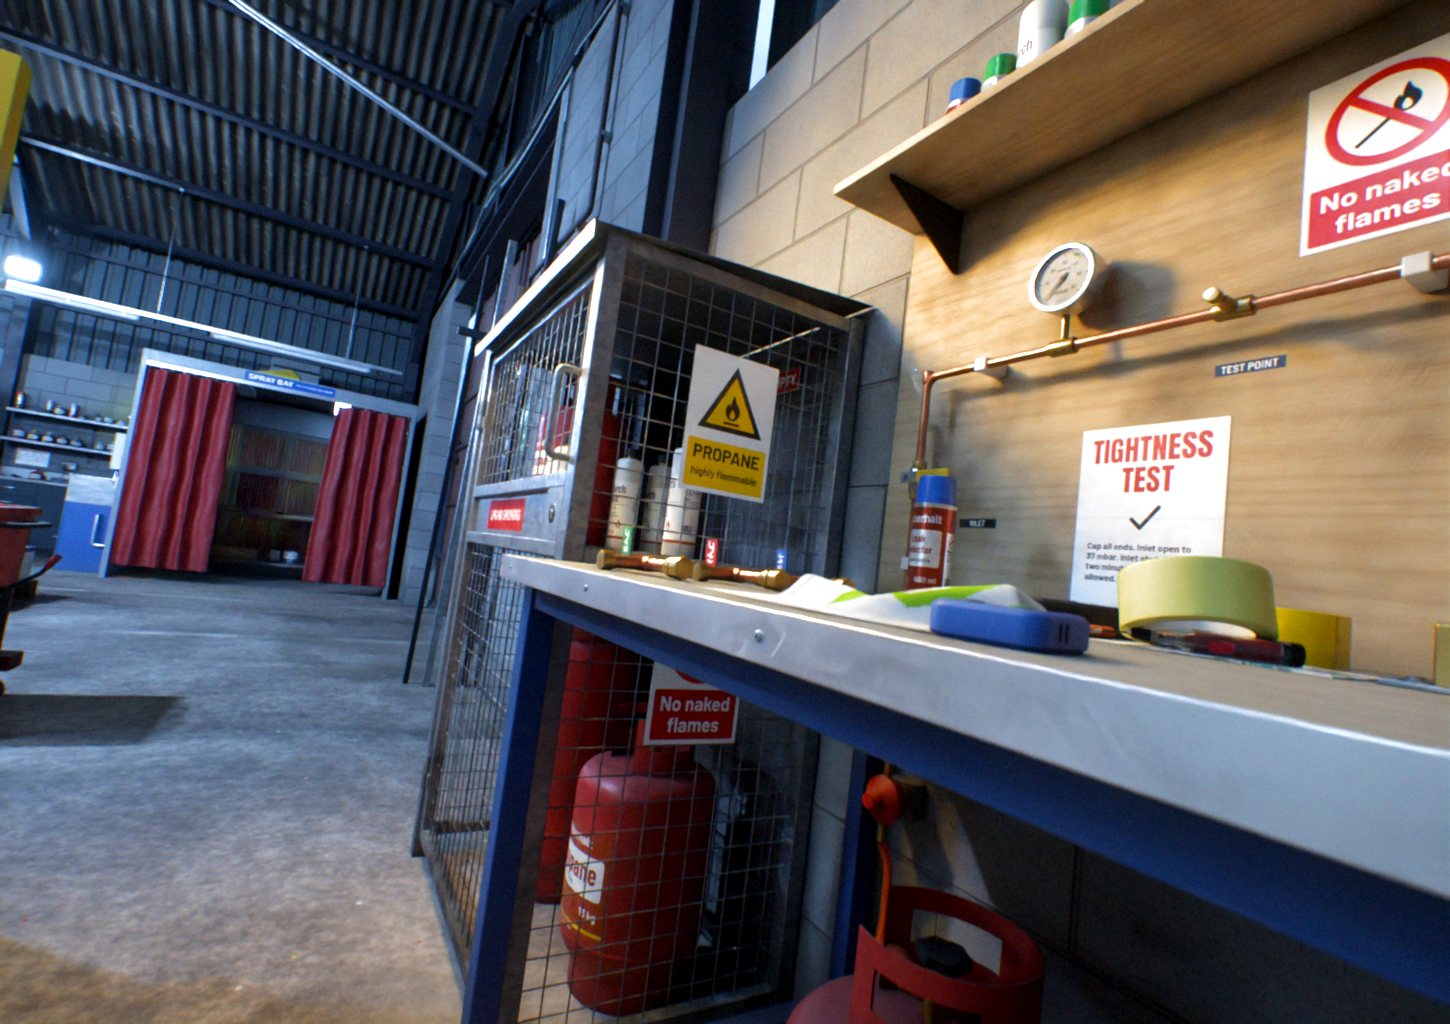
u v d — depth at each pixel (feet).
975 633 1.100
